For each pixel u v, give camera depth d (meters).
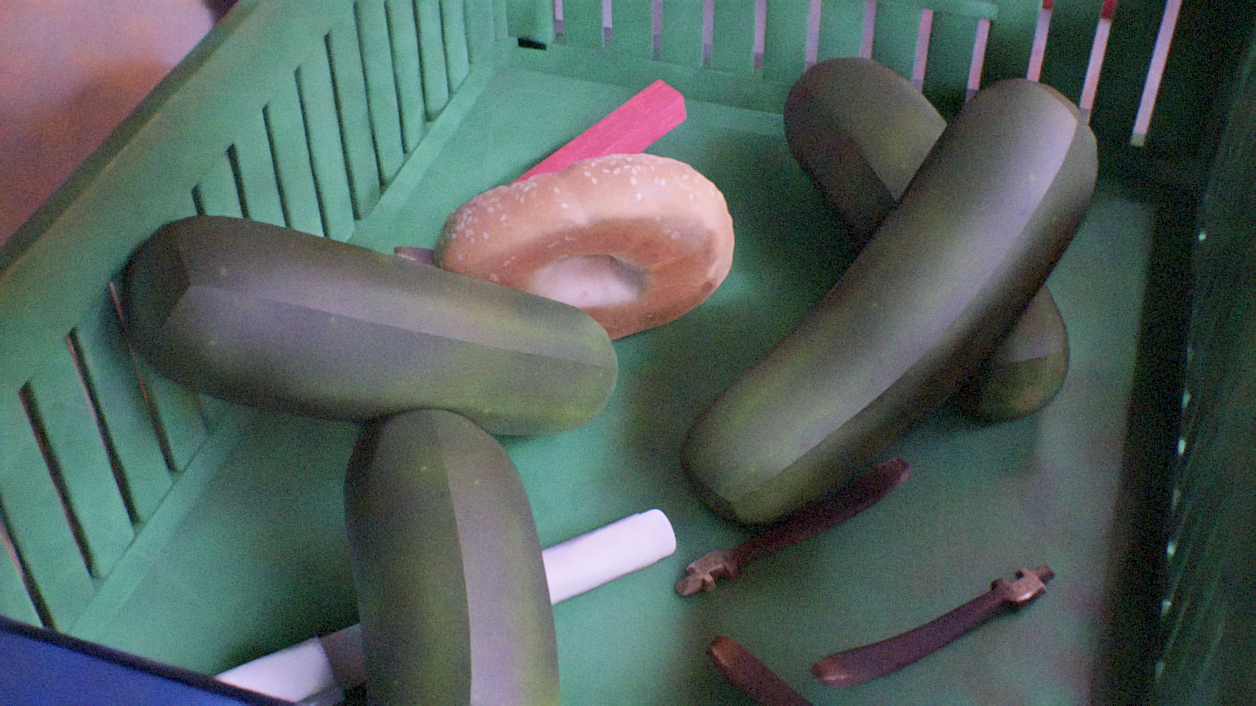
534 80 0.608
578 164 0.431
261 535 0.443
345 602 0.425
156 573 0.434
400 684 0.350
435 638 0.352
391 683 0.352
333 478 0.458
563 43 0.602
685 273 0.461
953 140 0.426
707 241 0.447
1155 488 0.451
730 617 0.420
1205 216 0.519
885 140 0.498
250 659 0.412
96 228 0.375
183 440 0.440
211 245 0.374
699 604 0.423
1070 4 0.522
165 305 0.371
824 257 0.528
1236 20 0.506
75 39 0.580
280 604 0.425
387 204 0.539
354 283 0.388
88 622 0.410
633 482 0.455
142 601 0.427
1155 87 0.659
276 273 0.377
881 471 0.447
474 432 0.392
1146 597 0.423
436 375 0.402
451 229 0.442
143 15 0.618
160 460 0.430
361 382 0.391
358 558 0.378
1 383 0.353
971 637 0.414
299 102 0.470
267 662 0.392
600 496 0.452
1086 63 0.535
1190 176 0.548
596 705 0.400
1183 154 0.544
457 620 0.354
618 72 0.600
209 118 0.415
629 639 0.415
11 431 0.362
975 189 0.415
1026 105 0.419
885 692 0.402
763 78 0.582
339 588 0.429
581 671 0.408
